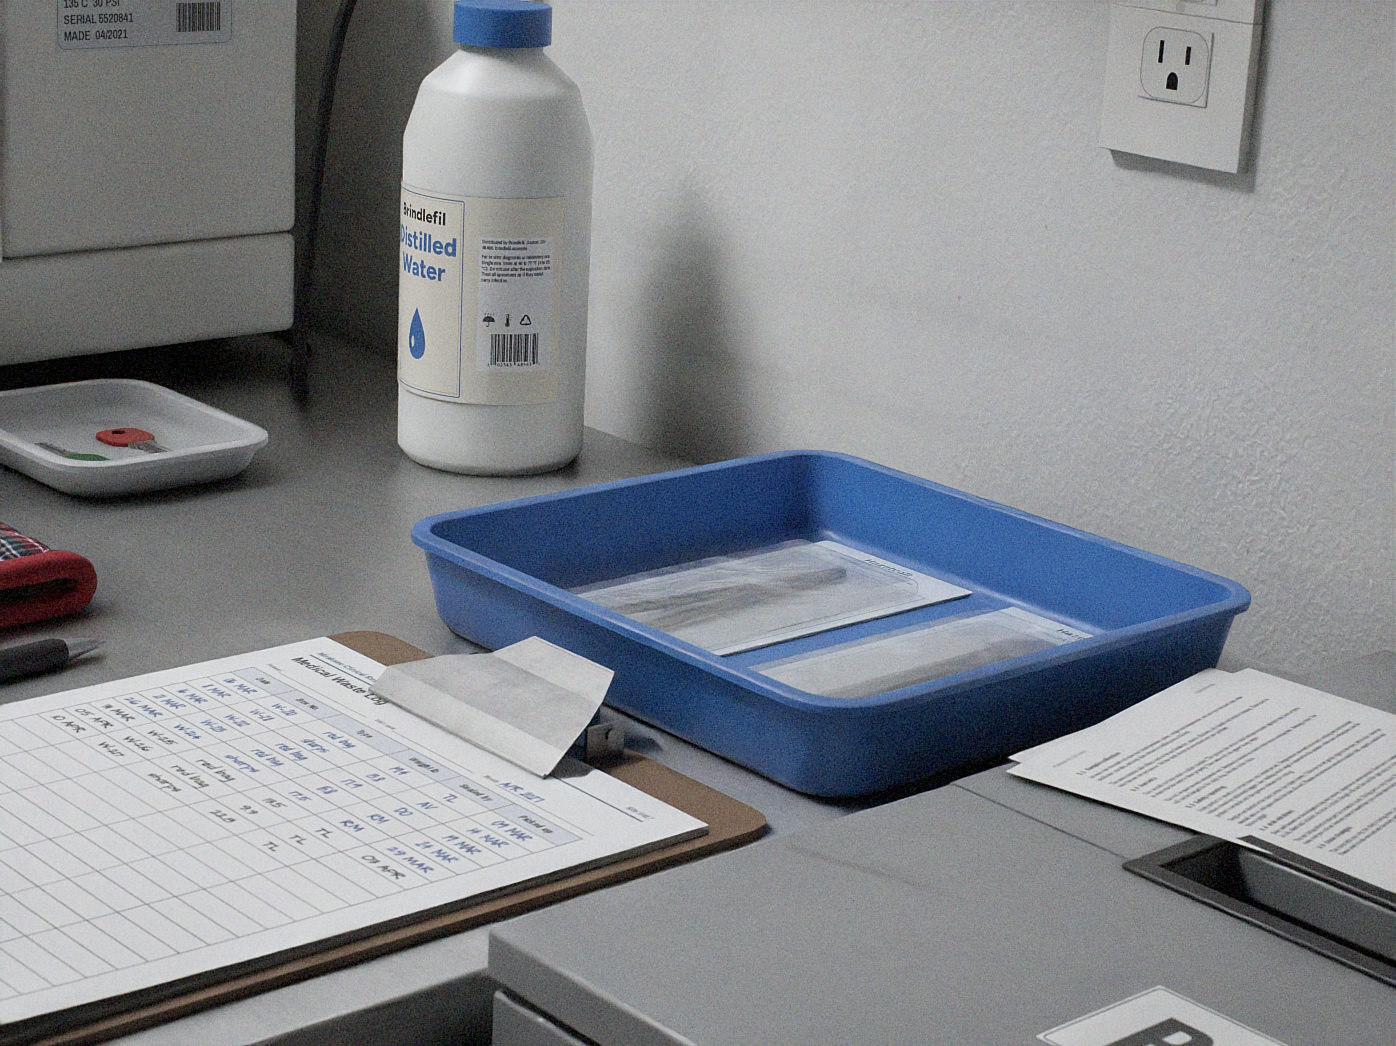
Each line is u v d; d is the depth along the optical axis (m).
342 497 1.211
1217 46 1.043
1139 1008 0.719
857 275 1.218
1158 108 1.068
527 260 1.226
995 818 0.841
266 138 1.398
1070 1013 0.715
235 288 1.408
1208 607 0.990
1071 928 0.766
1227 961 0.751
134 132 1.346
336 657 0.992
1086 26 1.097
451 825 0.849
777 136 1.243
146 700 0.939
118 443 1.256
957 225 1.167
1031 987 0.729
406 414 1.266
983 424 1.174
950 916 0.770
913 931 0.759
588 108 1.342
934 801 0.851
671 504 1.125
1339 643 1.050
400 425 1.276
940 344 1.186
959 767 0.930
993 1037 0.700
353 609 1.063
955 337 1.178
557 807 0.867
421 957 0.773
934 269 1.182
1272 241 1.045
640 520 1.115
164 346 1.440
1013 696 0.930
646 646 0.938
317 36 1.509
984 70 1.142
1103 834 0.833
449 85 1.219
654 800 0.877
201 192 1.380
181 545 1.131
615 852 0.835
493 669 0.953
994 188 1.148
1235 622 1.086
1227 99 1.043
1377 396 1.019
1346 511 1.038
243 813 0.849
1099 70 1.096
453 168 1.215
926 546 1.131
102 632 1.023
